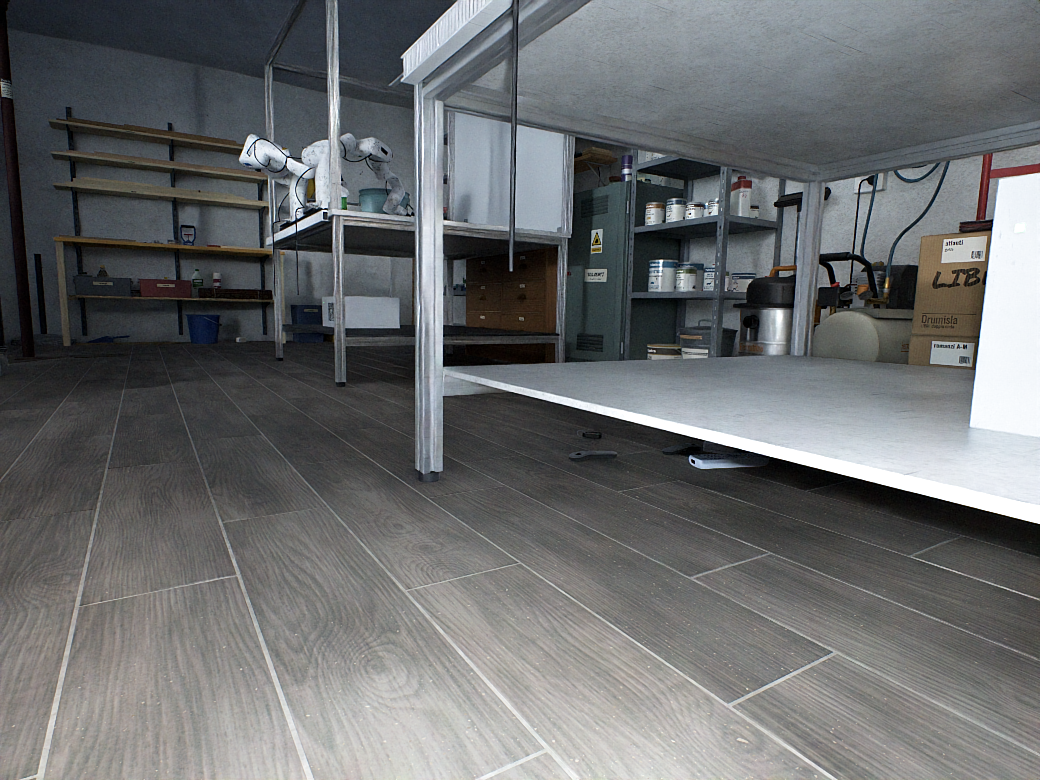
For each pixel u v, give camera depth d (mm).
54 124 4782
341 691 563
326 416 1961
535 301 3785
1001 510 419
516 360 4073
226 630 664
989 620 720
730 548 925
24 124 4822
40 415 1879
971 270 1726
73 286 5112
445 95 1125
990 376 667
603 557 882
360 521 1010
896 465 504
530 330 3851
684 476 1328
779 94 1207
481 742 501
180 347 4858
